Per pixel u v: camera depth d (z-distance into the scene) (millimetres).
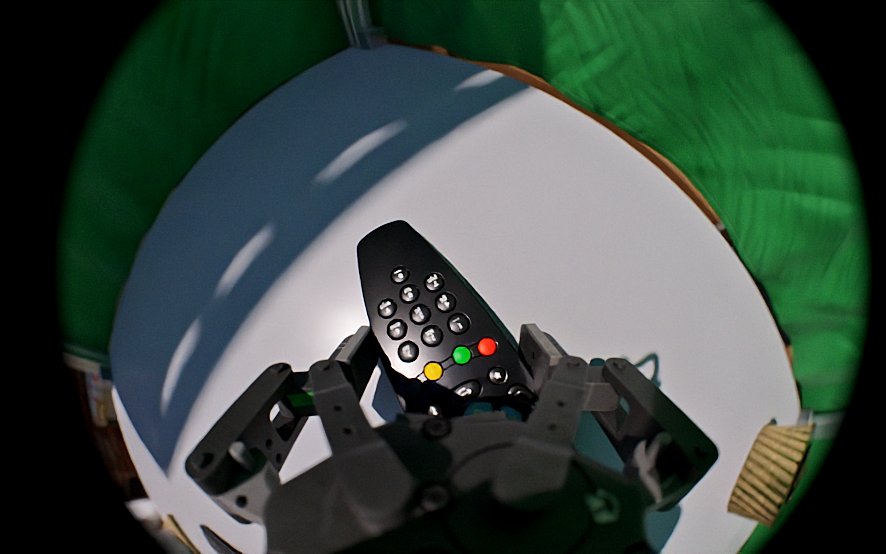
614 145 190
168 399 96
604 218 160
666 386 118
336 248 150
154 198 158
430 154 177
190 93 124
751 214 124
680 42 78
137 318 119
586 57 158
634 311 137
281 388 60
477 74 227
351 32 247
